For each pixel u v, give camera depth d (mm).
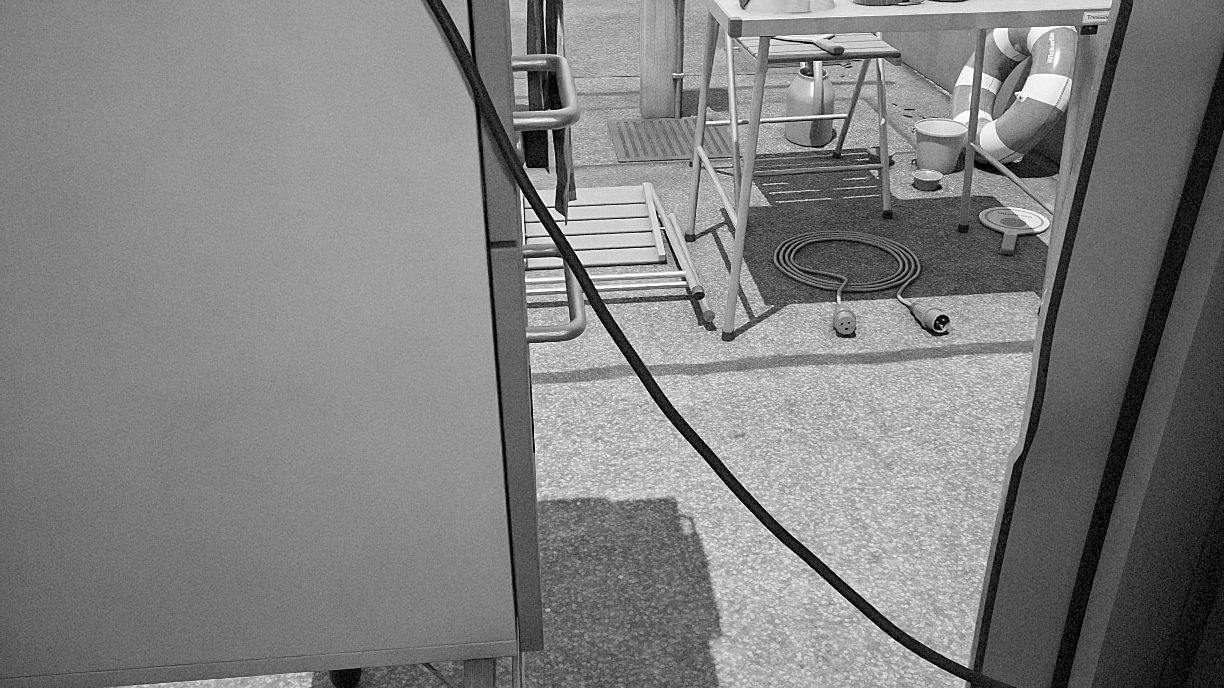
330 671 1429
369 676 1481
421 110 507
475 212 535
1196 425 673
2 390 560
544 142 754
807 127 3397
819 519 1771
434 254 544
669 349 2280
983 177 3168
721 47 4582
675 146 3432
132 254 529
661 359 2243
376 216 531
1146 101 617
